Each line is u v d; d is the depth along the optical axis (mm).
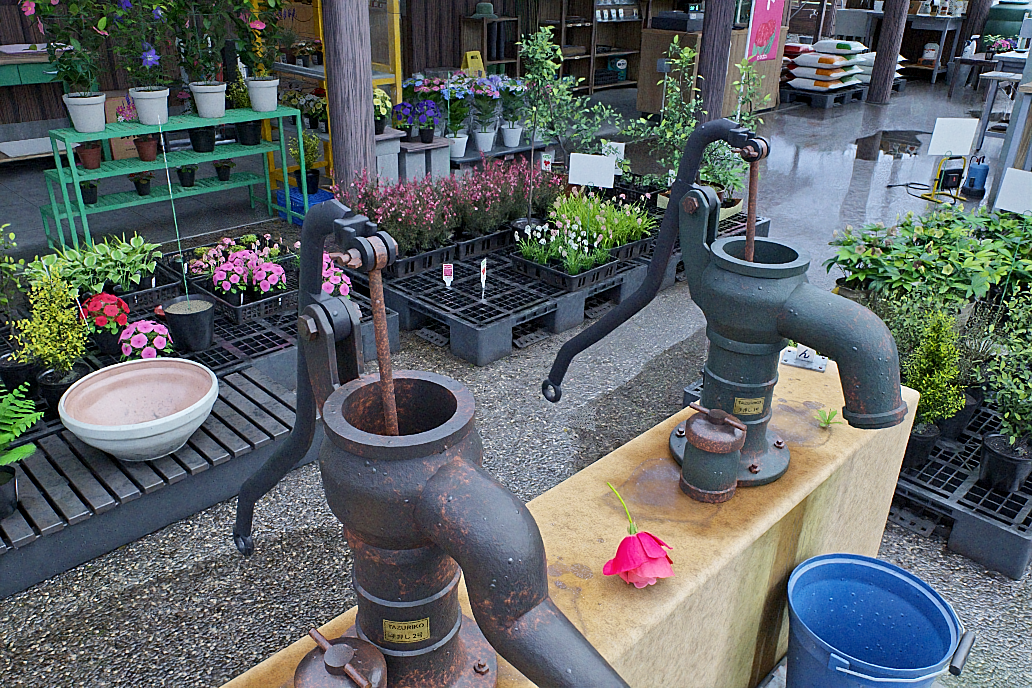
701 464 1283
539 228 3668
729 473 1287
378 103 4607
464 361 3267
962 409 2507
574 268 3540
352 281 3781
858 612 1457
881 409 1175
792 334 1230
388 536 791
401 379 871
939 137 3271
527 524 744
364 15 4257
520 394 3034
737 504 1301
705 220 1305
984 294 2958
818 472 1388
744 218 4601
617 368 3243
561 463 2630
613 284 3713
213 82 4213
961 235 3692
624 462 1401
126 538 2220
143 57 3847
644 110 8106
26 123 5879
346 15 4195
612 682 707
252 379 2762
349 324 860
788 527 1332
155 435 2205
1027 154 5393
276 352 2947
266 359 2902
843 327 1172
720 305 1259
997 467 2292
